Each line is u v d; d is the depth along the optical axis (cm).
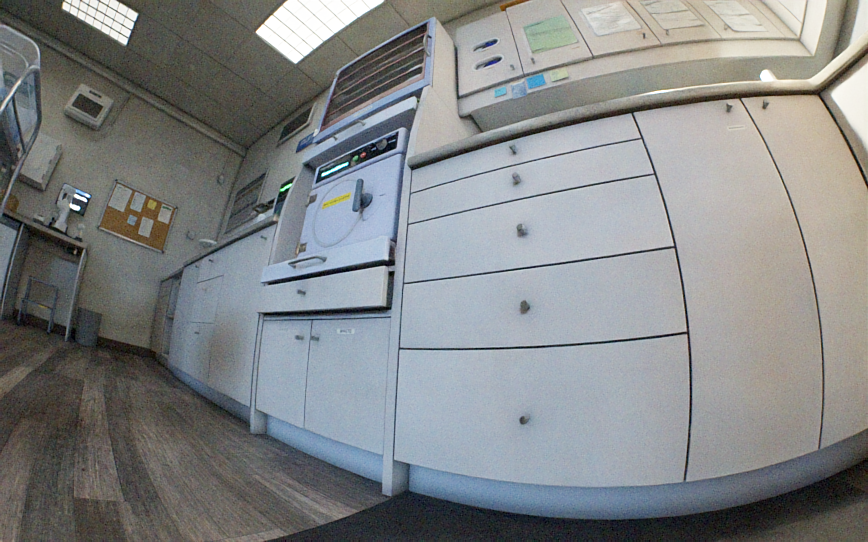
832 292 23.1
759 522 17.4
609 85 110.4
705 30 70.0
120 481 29.9
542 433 49.3
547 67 108.5
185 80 250.3
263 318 109.2
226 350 120.2
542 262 59.7
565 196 60.8
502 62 122.4
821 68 42.0
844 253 21.8
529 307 58.3
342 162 111.4
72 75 147.9
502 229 66.7
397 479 63.5
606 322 49.7
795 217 31.3
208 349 133.0
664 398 39.8
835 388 18.1
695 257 43.1
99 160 203.0
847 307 19.9
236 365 111.7
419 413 63.6
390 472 62.7
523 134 70.5
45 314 142.4
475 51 138.9
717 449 30.9
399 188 92.3
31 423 24.1
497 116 140.8
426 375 65.7
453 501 58.9
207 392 137.9
